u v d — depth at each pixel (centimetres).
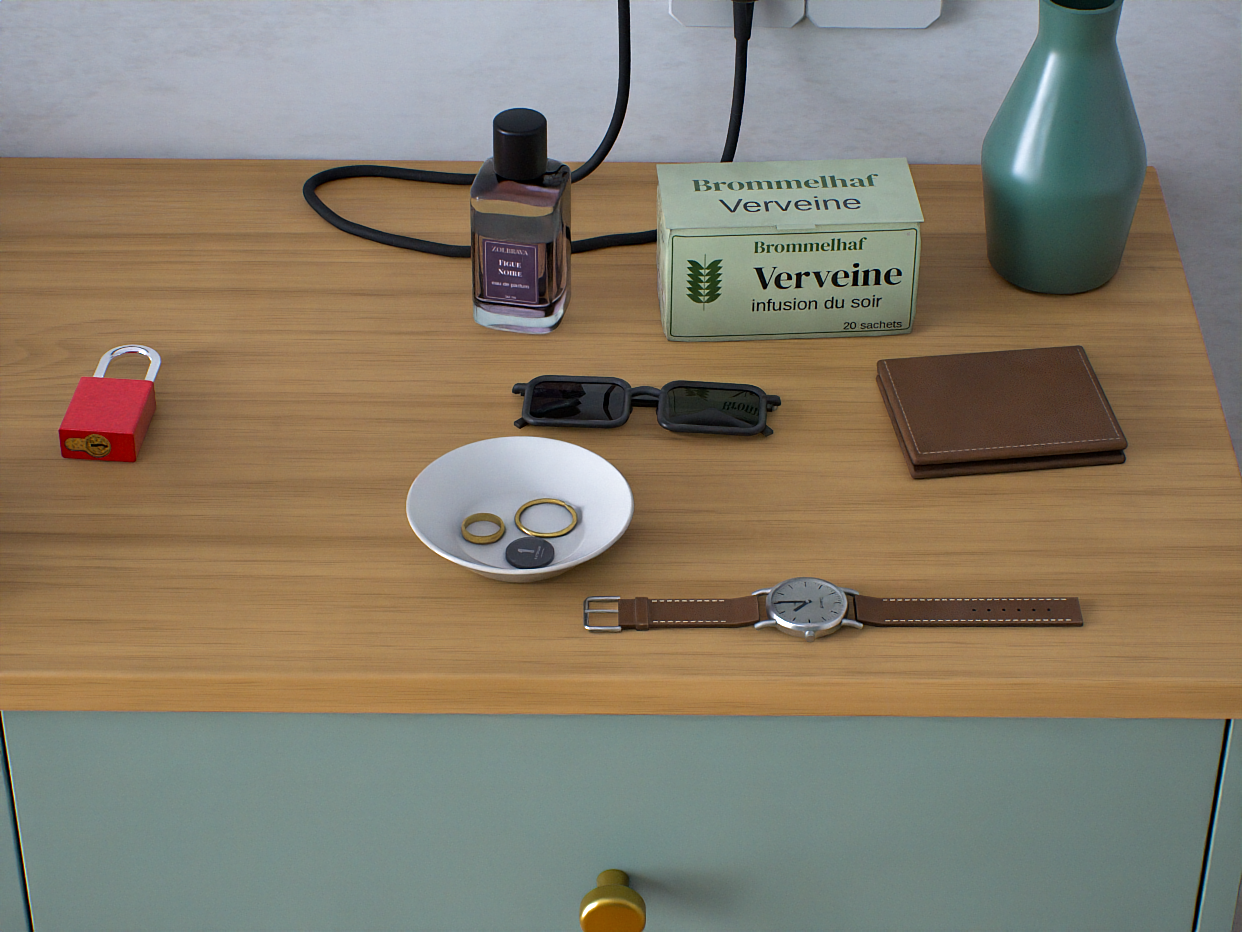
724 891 146.7
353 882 146.4
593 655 138.7
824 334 159.9
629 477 149.9
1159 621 141.1
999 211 161.7
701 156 175.5
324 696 138.1
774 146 175.1
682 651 139.0
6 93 173.0
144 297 162.8
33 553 144.5
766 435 152.4
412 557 144.5
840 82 172.6
